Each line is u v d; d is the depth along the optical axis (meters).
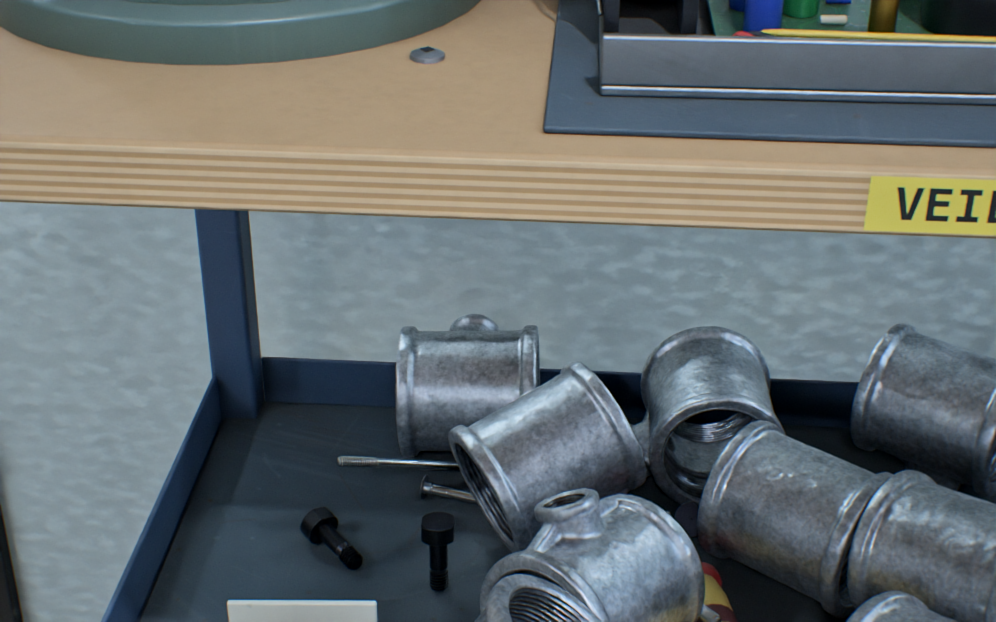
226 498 0.812
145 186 0.362
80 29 0.403
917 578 0.664
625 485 0.761
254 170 0.357
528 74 0.397
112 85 0.388
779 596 0.744
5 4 0.419
